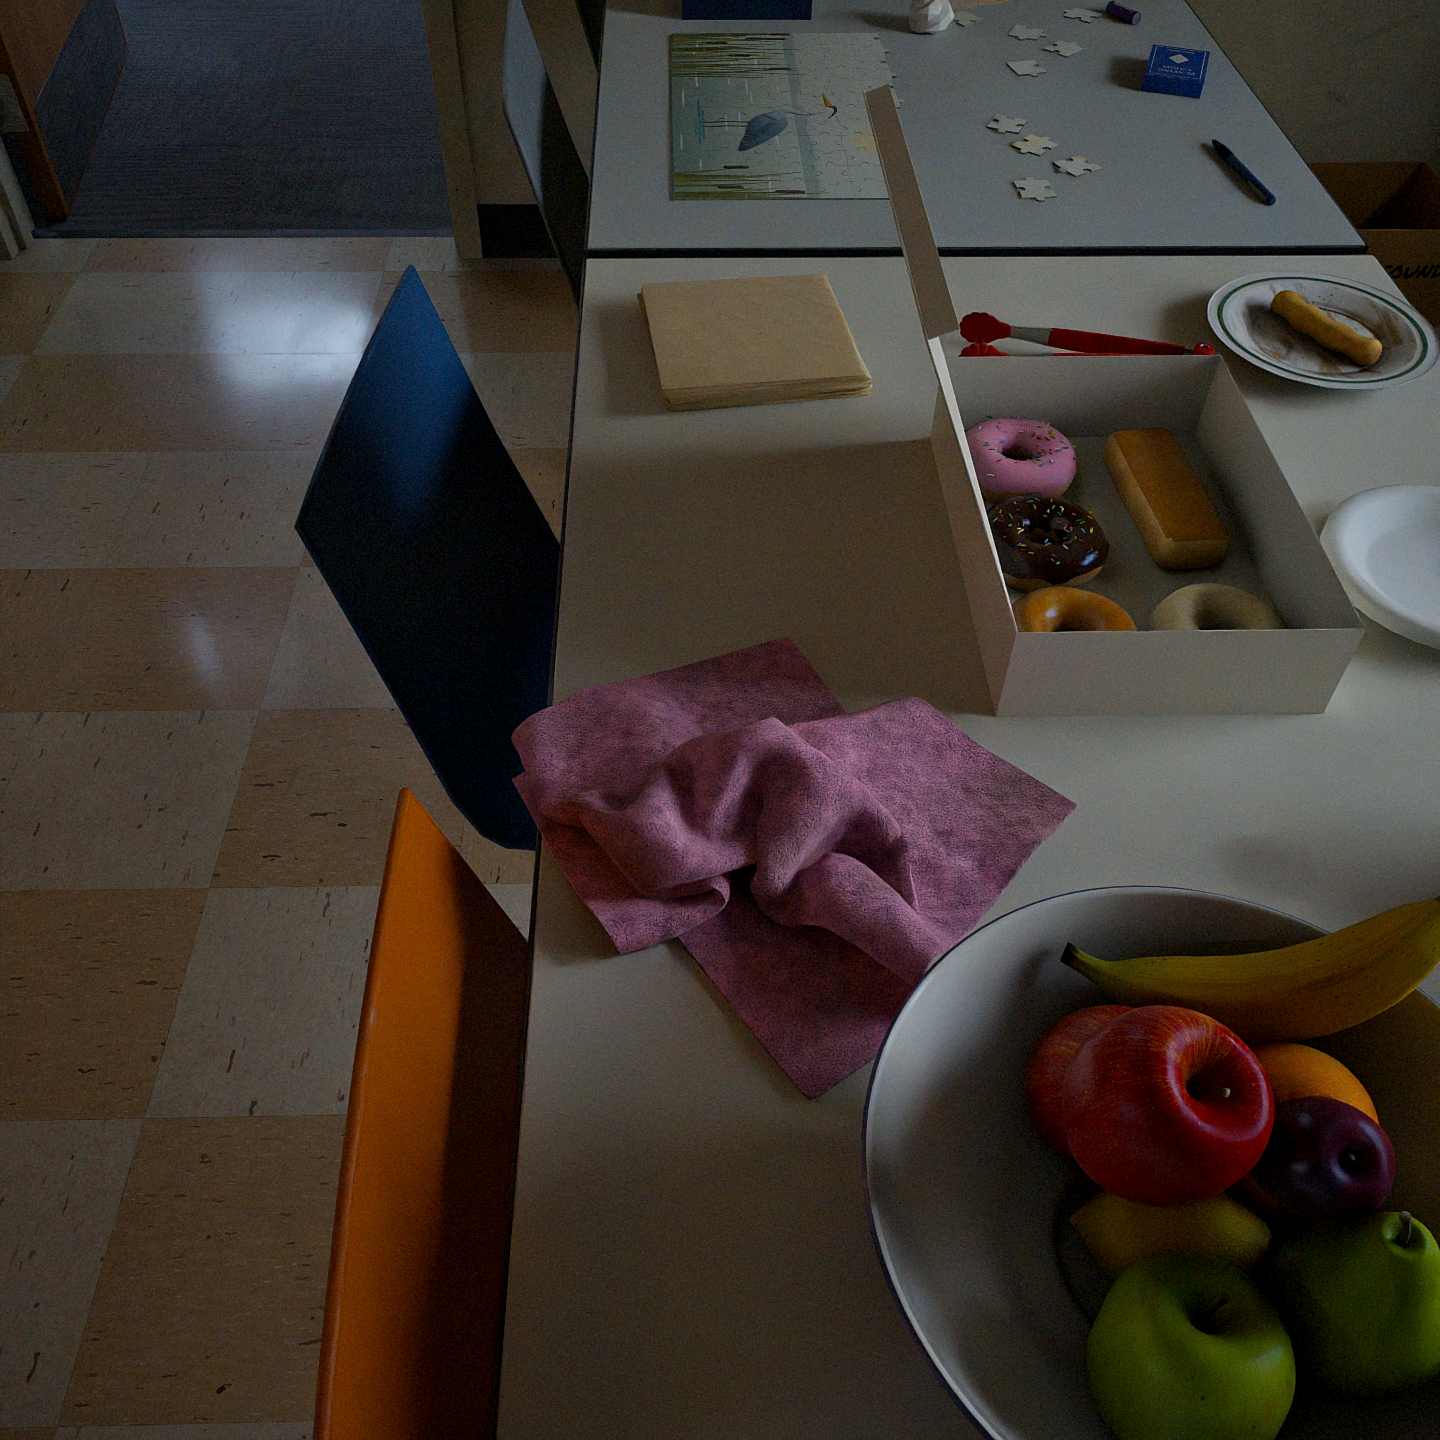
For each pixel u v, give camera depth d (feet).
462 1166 2.218
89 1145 4.644
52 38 9.283
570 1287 1.960
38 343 8.168
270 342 8.196
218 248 8.995
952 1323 1.777
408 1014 2.144
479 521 3.799
